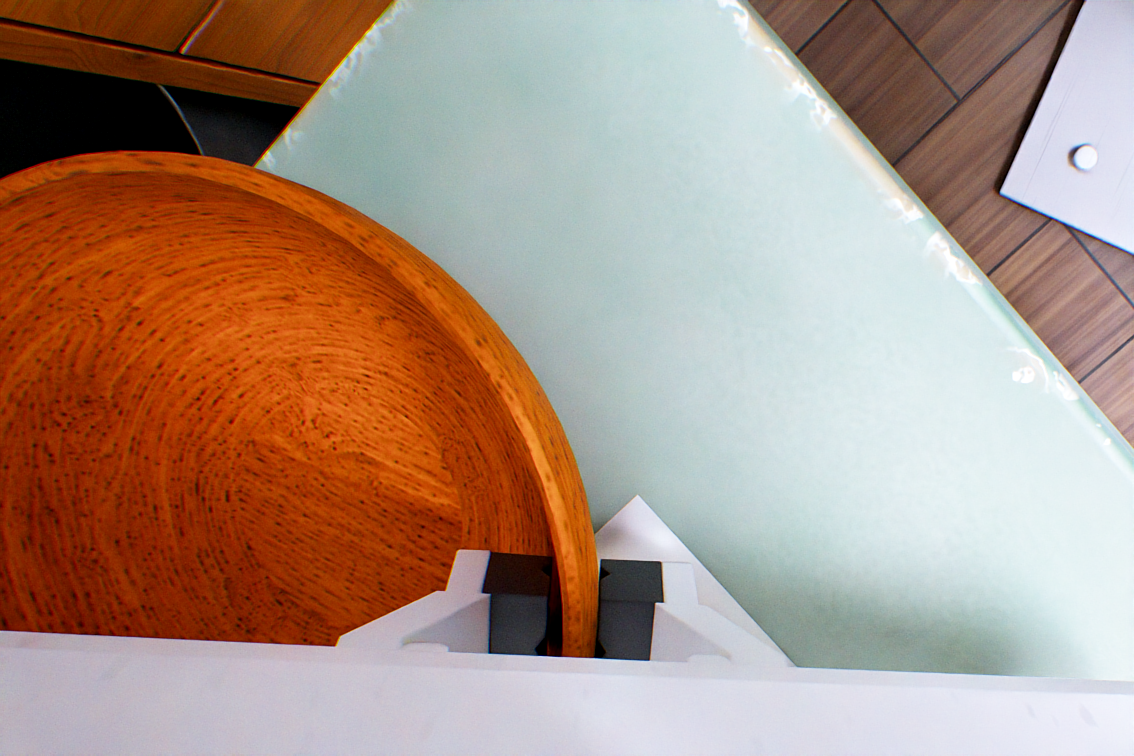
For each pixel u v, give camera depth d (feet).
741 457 0.665
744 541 0.678
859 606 0.679
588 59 0.618
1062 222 2.980
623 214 0.638
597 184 0.635
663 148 0.625
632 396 0.664
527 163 0.637
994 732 0.437
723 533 0.679
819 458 0.659
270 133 2.576
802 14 2.931
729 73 0.610
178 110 2.223
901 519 0.662
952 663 0.681
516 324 0.662
